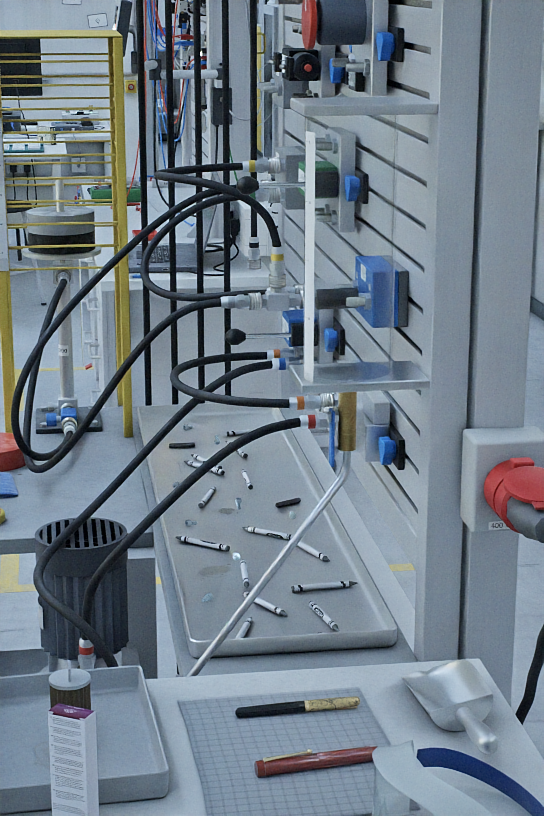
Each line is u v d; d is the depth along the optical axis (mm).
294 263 2781
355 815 1463
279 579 2147
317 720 1643
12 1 9901
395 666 1775
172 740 1606
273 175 12164
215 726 1630
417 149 1831
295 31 2330
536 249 7421
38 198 8179
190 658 1911
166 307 4820
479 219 1744
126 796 1484
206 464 2021
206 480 2557
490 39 1679
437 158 1722
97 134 8074
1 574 4286
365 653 1925
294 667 1887
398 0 1951
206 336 4863
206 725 1632
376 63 1932
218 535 2312
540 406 5907
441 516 1840
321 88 2283
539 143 7316
